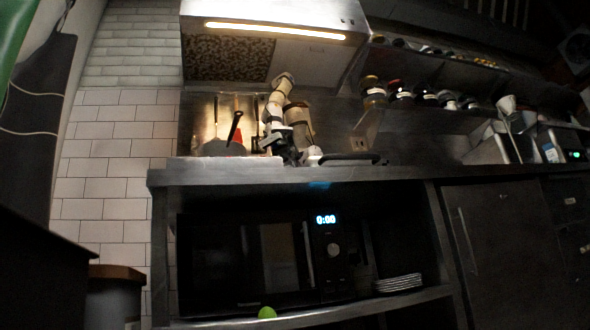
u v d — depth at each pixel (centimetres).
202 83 156.6
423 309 101.7
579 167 124.0
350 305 79.7
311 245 90.8
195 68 146.5
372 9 204.0
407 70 188.1
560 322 85.1
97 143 131.1
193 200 89.1
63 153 124.4
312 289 84.9
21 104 85.6
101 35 158.3
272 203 100.7
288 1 131.2
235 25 123.9
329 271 88.5
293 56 148.7
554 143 142.4
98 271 55.7
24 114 85.8
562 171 117.8
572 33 225.0
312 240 91.6
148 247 118.3
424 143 180.7
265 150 145.2
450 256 86.6
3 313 24.0
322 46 144.6
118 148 133.0
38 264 33.1
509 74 195.7
